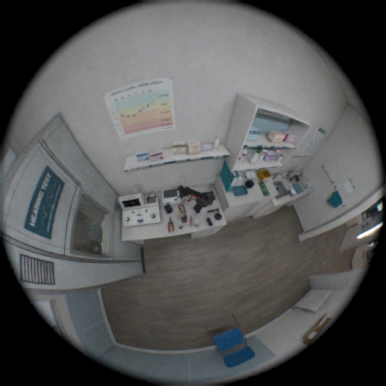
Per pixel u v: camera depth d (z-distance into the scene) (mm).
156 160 858
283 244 1722
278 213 2091
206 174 1382
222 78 493
